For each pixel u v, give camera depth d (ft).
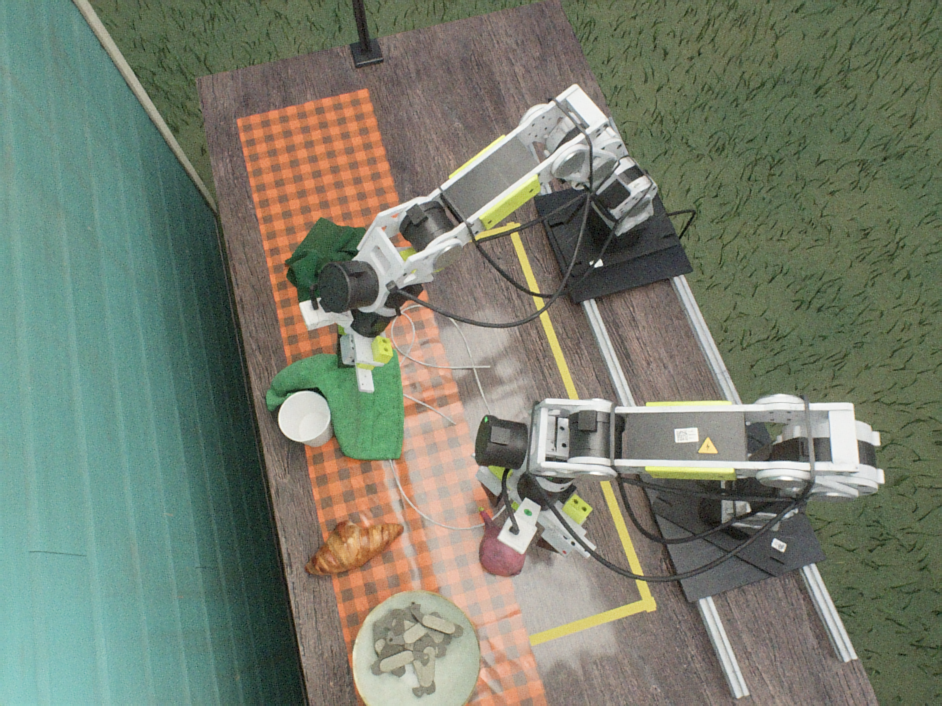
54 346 2.934
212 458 4.683
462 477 3.496
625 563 3.341
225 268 6.761
